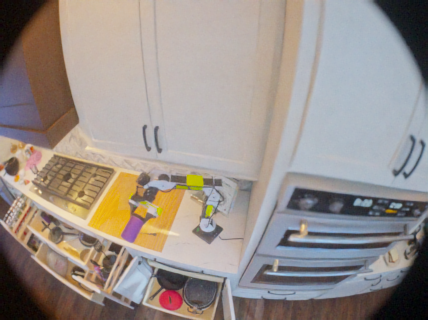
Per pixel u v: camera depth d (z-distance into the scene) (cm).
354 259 76.5
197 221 135.0
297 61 36.9
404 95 30.4
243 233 128.1
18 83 62.9
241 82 72.3
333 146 46.2
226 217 137.6
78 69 80.3
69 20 62.0
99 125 101.5
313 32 31.6
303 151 48.5
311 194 54.0
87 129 104.4
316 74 35.7
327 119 41.3
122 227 128.0
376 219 55.8
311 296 138.3
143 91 82.0
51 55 68.5
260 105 75.6
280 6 50.9
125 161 164.1
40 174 159.4
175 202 146.2
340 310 137.4
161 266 145.0
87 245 151.3
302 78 39.0
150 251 116.7
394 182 45.9
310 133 44.8
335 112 40.5
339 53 31.0
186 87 78.3
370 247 68.3
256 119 79.8
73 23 63.3
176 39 65.8
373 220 55.7
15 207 134.8
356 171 47.8
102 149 115.0
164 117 89.8
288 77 47.2
